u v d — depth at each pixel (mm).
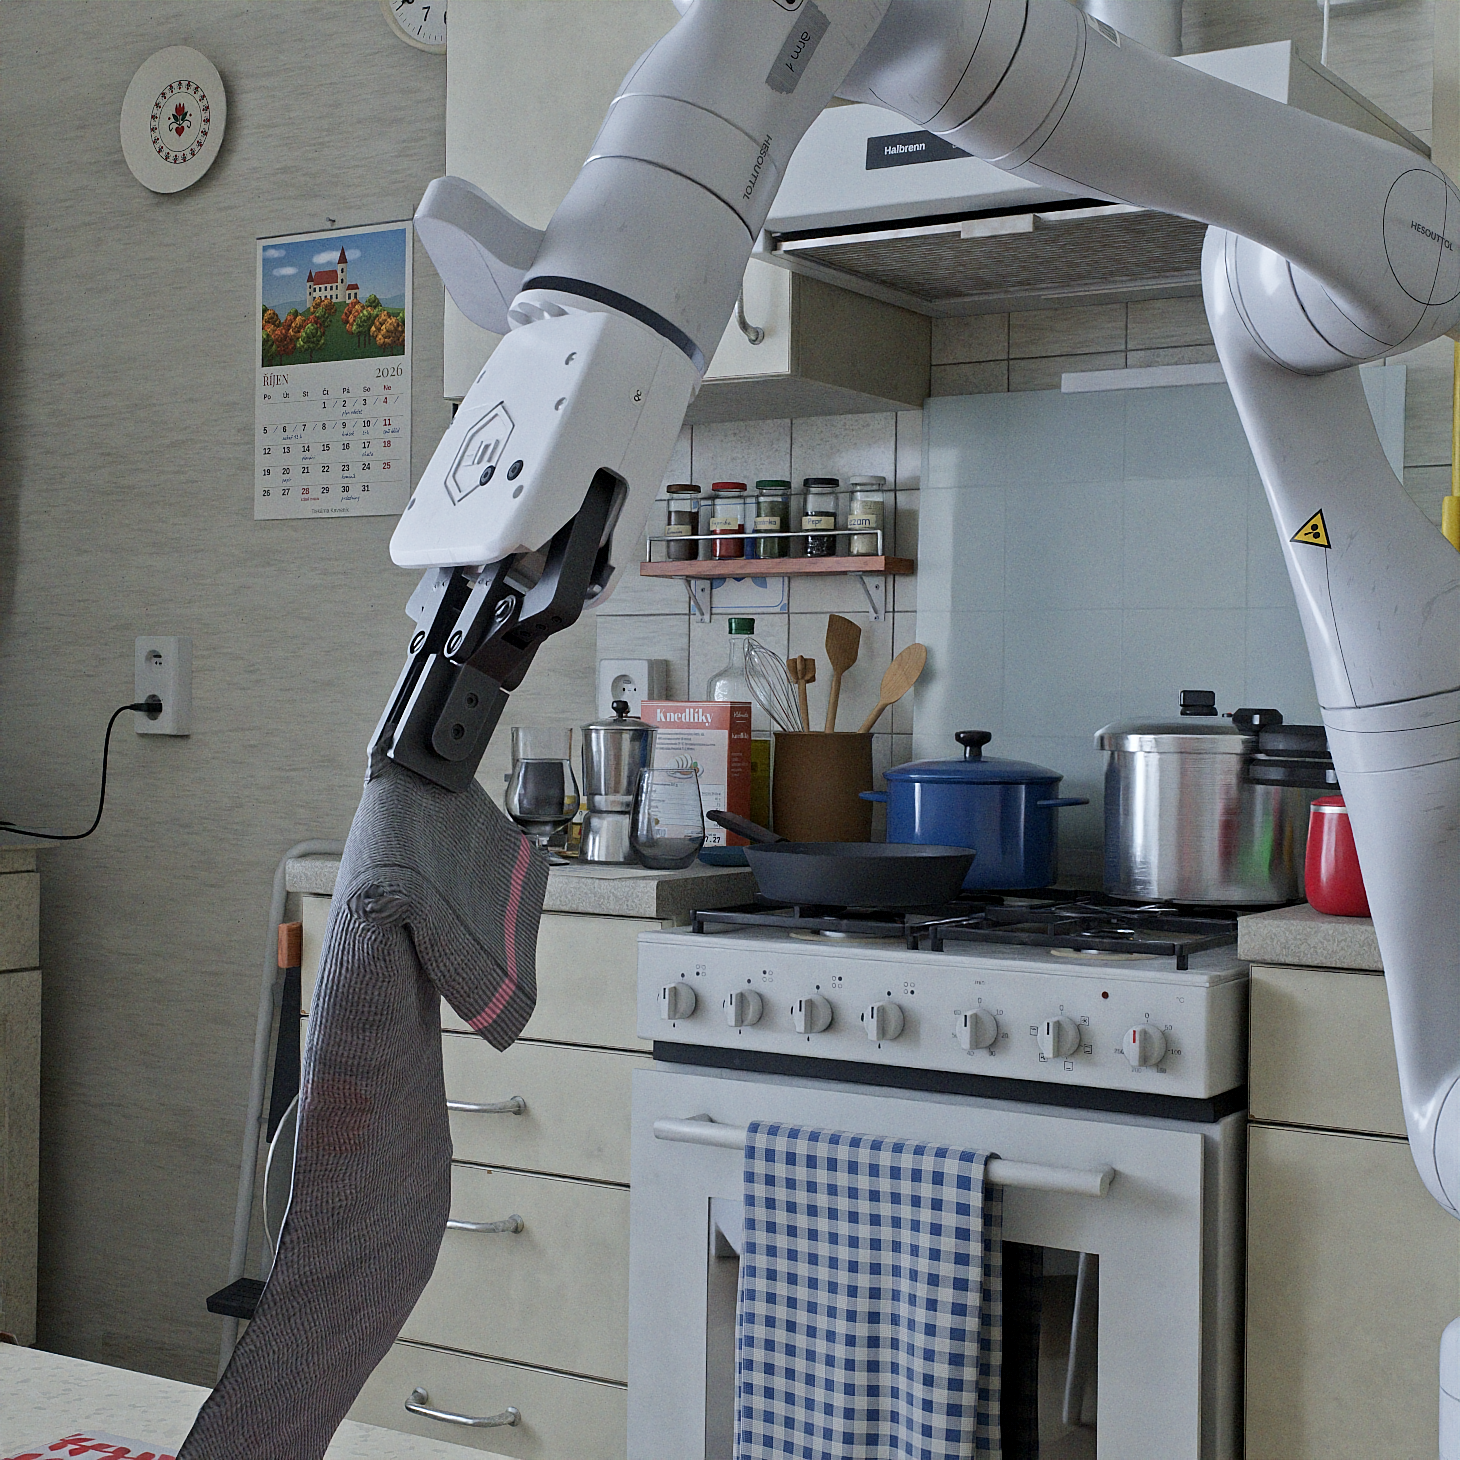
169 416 3552
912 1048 2145
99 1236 3633
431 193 823
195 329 3522
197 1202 3521
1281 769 2271
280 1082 3329
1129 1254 2024
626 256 814
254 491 3459
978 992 2109
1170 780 2347
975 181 2288
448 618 841
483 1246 2497
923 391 2842
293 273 3411
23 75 3720
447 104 2828
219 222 3495
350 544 3359
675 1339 2276
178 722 3506
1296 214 968
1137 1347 2020
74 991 3663
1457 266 1012
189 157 3510
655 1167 2288
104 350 3626
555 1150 2446
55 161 3682
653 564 2975
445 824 805
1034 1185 2007
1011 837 2491
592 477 787
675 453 3050
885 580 2881
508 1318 2479
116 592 3613
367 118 3340
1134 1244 2021
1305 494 1058
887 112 2350
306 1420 820
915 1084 2174
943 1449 2033
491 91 2792
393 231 3310
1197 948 2077
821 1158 2112
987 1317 2058
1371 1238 1987
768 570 2883
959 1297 2033
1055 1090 2099
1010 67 904
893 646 2880
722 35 833
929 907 2313
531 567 800
